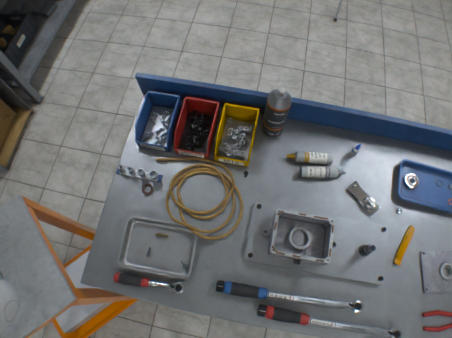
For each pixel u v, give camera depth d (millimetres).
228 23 2357
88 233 1354
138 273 850
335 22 2364
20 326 757
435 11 2445
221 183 944
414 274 838
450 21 2406
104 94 2131
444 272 837
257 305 819
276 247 851
